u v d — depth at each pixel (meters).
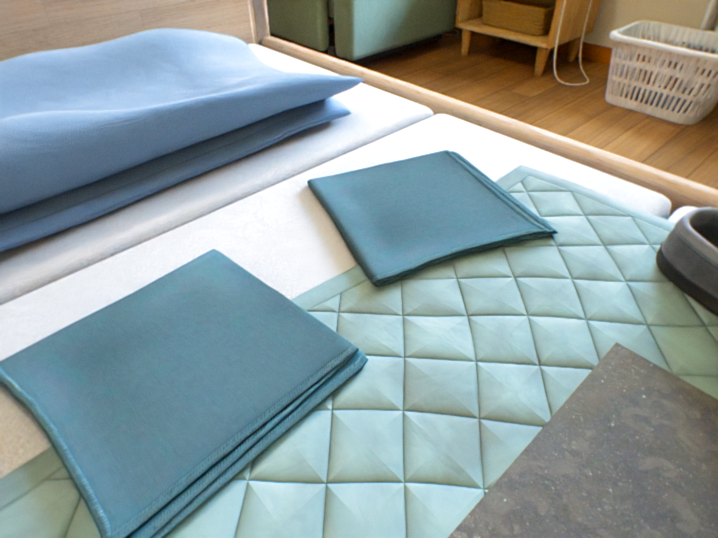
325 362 0.362
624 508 0.286
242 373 0.357
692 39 1.949
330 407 0.342
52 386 0.349
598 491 0.294
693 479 0.299
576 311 0.412
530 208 0.532
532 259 0.465
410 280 0.443
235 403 0.336
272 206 0.544
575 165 0.611
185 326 0.394
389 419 0.335
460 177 0.573
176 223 0.532
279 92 0.603
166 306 0.412
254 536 0.277
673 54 1.771
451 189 0.553
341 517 0.285
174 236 0.502
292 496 0.294
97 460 0.304
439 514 0.286
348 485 0.300
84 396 0.342
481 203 0.529
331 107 0.712
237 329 0.390
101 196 0.530
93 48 0.751
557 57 2.515
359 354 0.372
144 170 0.570
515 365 0.369
